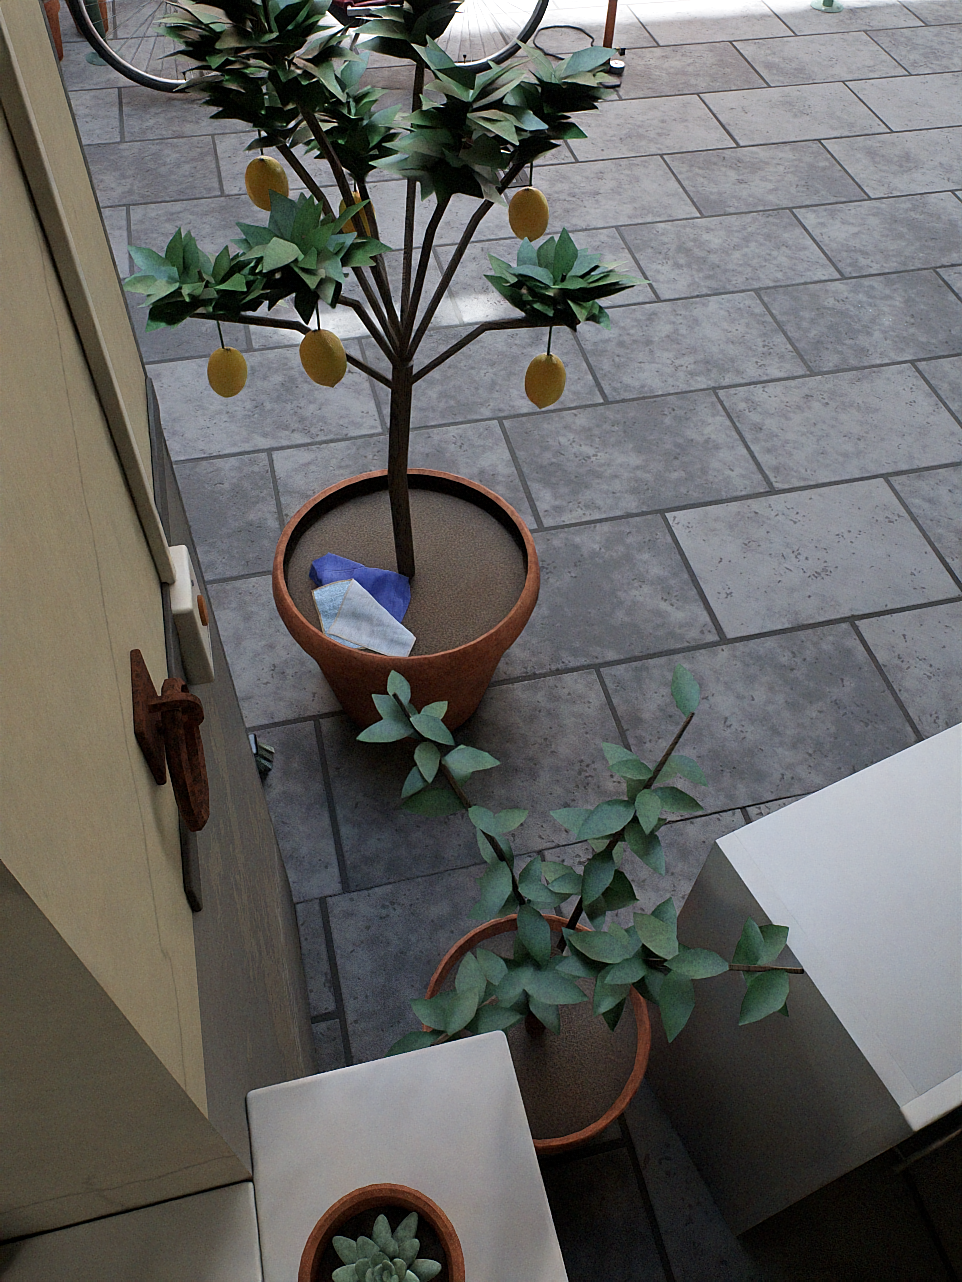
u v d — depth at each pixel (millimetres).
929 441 2770
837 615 2382
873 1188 1646
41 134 601
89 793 428
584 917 1910
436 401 2804
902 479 2675
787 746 2157
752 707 2215
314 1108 738
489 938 1590
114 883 444
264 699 2188
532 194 1410
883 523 2571
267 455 2655
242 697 2189
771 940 1038
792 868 1157
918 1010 1063
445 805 1134
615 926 1185
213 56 1232
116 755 498
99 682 488
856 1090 1073
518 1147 726
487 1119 737
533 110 1326
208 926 713
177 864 626
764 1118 1325
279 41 1081
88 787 428
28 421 436
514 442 2715
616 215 3422
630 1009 1529
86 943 380
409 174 1179
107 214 3325
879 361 2980
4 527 369
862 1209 1627
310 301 1179
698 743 2155
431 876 1951
